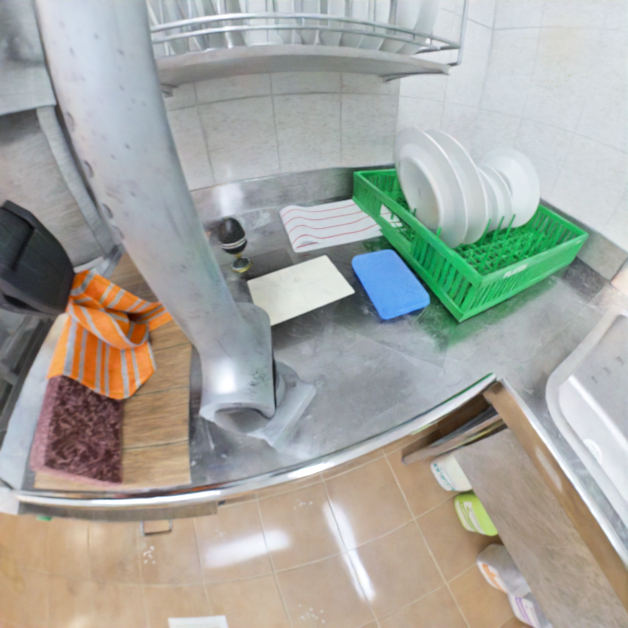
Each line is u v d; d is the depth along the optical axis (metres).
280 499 0.702
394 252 0.495
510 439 0.266
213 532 0.558
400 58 0.334
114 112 0.057
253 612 0.341
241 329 0.170
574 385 0.478
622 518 0.099
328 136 0.651
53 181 0.329
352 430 0.245
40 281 0.136
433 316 0.383
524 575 0.187
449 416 0.980
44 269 0.143
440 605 0.362
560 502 0.164
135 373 0.258
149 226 0.087
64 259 0.176
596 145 0.414
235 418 0.155
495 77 0.631
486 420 0.346
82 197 0.409
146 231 0.088
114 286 0.251
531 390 0.265
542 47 0.438
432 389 0.283
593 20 0.273
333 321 0.375
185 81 0.375
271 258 0.502
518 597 0.265
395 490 0.739
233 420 0.155
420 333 0.356
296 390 0.259
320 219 0.629
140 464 0.179
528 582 0.173
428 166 0.377
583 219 0.506
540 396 0.256
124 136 0.064
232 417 0.154
